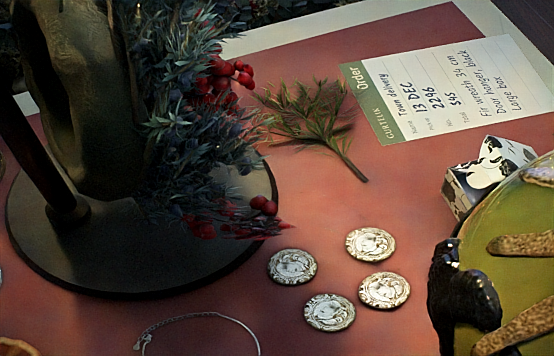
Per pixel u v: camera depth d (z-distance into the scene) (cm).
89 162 42.3
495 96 66.7
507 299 36.9
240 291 58.3
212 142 43.2
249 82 49.7
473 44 69.7
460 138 64.6
